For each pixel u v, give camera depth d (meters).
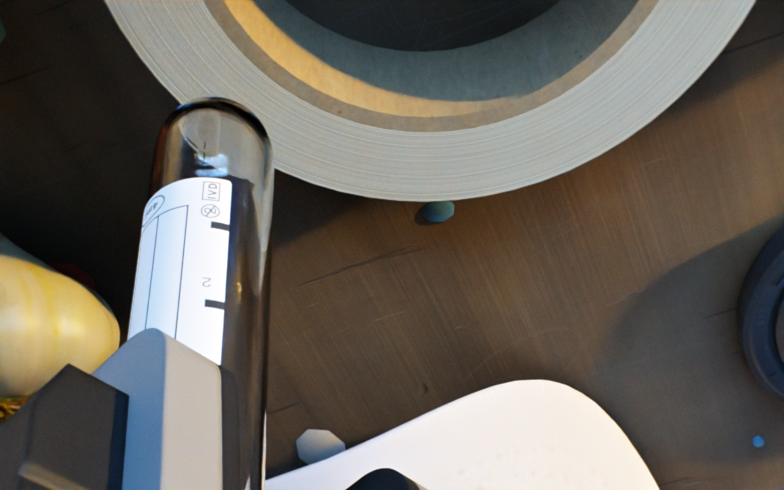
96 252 0.251
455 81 0.212
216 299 0.104
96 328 0.229
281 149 0.206
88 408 0.077
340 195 0.243
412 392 0.281
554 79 0.199
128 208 0.244
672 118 0.233
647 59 0.197
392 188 0.212
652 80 0.200
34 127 0.231
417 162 0.209
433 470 0.257
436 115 0.203
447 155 0.208
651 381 0.280
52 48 0.220
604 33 0.196
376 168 0.210
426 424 0.256
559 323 0.268
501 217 0.248
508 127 0.205
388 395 0.281
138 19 0.190
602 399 0.284
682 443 0.295
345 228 0.248
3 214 0.244
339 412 0.284
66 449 0.073
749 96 0.231
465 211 0.246
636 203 0.246
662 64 0.198
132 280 0.256
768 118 0.234
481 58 0.217
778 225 0.251
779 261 0.250
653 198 0.246
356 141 0.206
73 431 0.075
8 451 0.072
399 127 0.204
